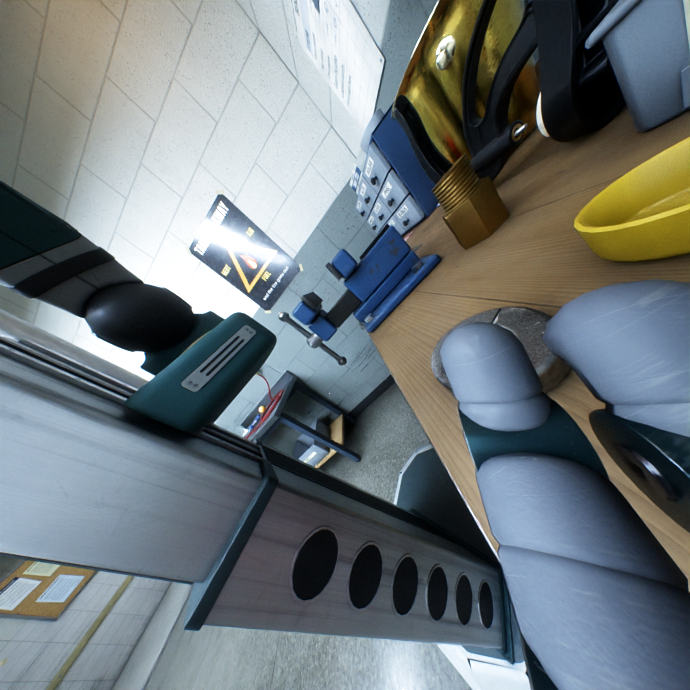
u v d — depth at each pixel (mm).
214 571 162
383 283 286
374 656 634
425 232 462
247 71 802
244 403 1529
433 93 284
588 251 94
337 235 1086
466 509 513
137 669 1897
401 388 144
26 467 133
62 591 2275
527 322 80
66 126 823
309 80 766
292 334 1316
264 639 997
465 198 177
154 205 961
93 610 2324
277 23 665
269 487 201
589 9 127
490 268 151
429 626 265
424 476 658
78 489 142
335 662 704
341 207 1031
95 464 150
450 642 278
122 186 920
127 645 2314
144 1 709
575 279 90
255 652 989
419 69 271
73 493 141
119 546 145
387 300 280
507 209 194
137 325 236
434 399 111
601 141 143
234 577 168
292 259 1116
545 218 137
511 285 121
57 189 906
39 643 2020
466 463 77
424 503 603
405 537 285
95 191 920
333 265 255
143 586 2664
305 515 215
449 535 501
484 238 190
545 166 189
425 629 260
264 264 1115
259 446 354
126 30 733
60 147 848
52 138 835
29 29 714
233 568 169
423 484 643
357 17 467
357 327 1336
